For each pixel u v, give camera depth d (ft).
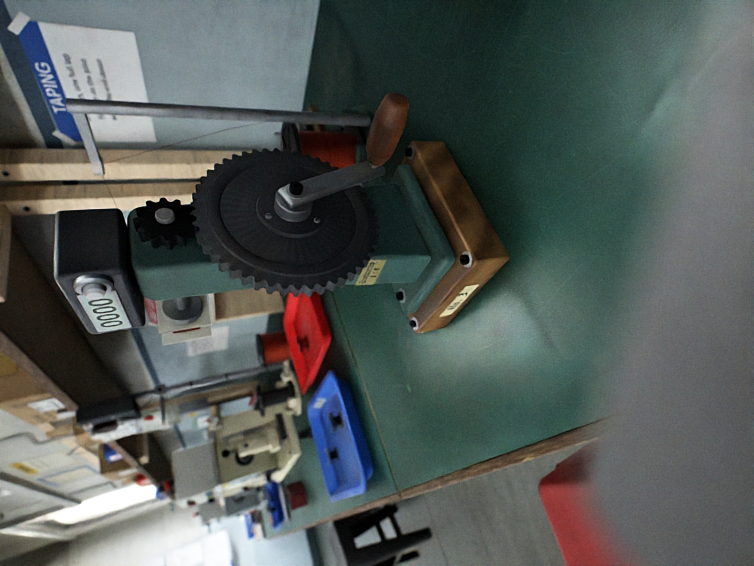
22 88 2.072
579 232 0.942
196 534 15.466
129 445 5.351
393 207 1.236
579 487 2.237
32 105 2.155
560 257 1.000
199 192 0.965
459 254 1.150
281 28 2.257
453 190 1.226
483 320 1.298
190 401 6.324
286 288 0.902
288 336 3.683
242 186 1.016
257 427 5.280
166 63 2.207
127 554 14.546
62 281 0.800
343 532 7.080
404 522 8.286
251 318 5.051
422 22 1.374
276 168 1.087
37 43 1.930
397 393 1.958
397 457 2.063
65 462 7.242
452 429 1.554
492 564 5.692
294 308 3.538
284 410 4.526
